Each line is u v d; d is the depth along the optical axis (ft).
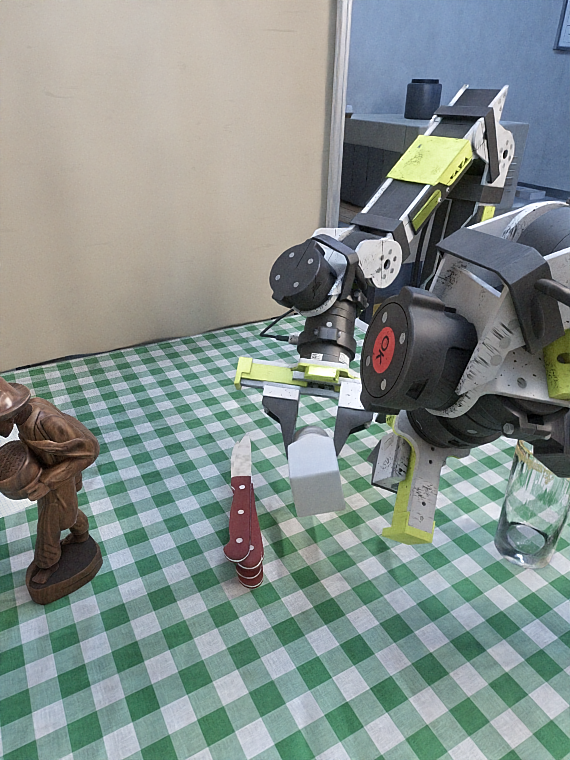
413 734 1.467
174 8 2.845
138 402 2.930
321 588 1.882
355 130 7.215
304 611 1.799
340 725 1.484
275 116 3.371
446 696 1.559
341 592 1.868
